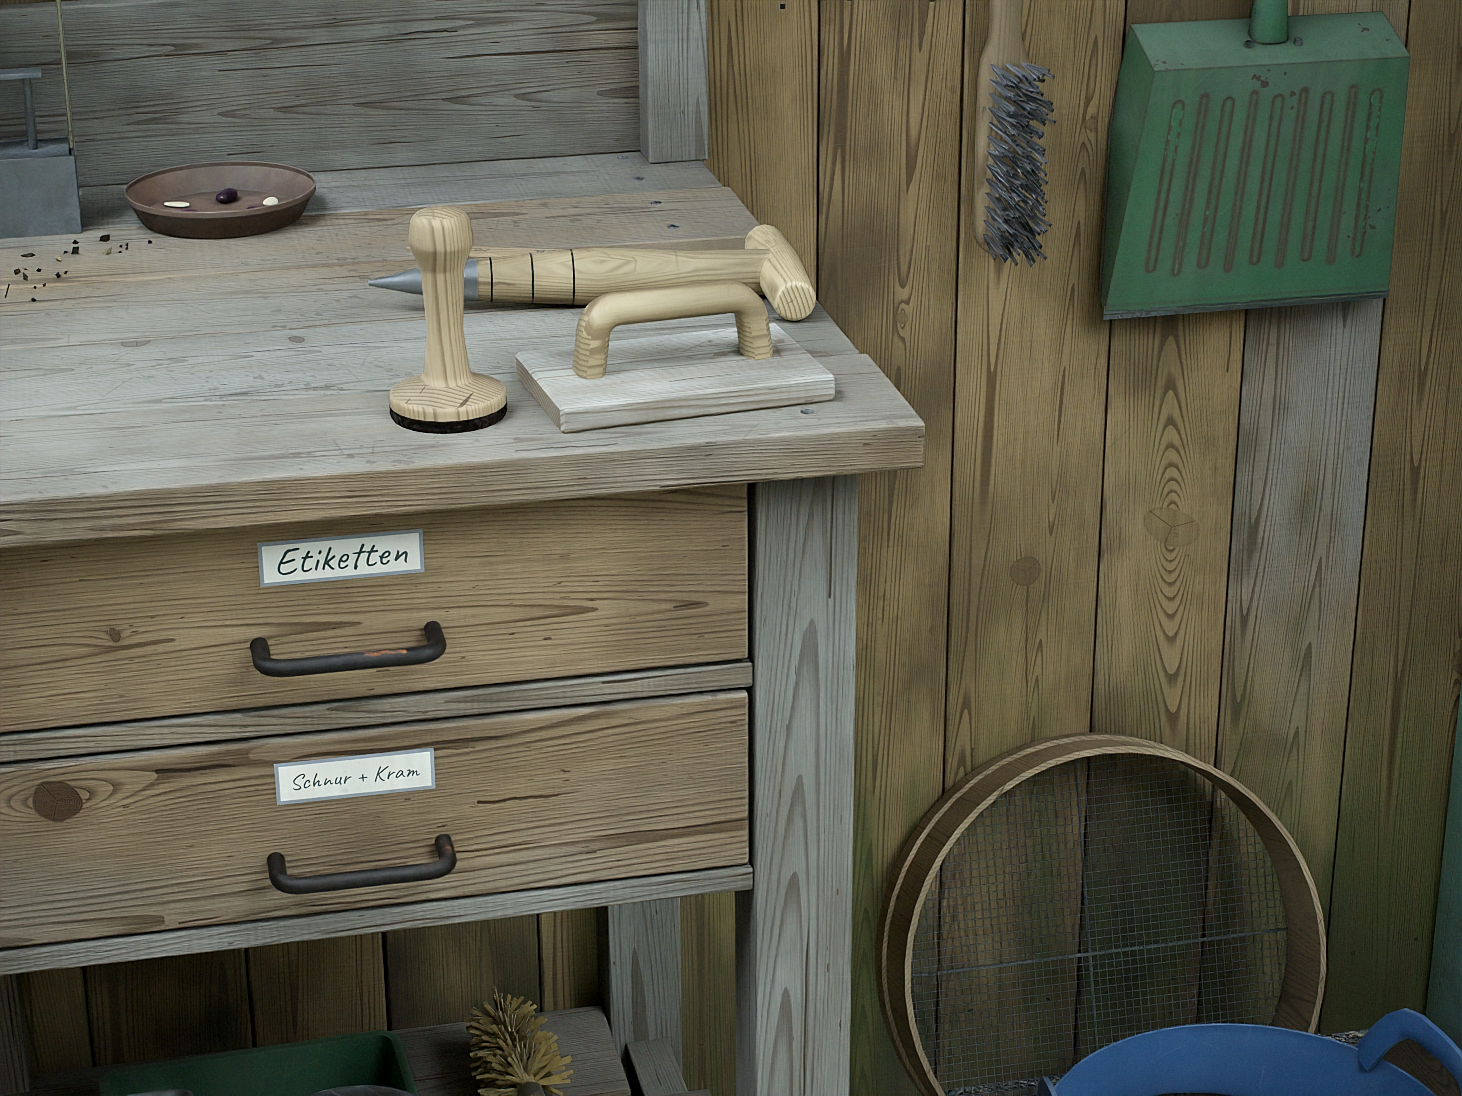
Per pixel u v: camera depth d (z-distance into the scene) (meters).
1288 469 2.351
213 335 1.722
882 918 2.362
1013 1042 2.511
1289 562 2.386
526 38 2.051
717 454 1.554
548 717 1.628
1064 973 2.495
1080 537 2.332
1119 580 2.356
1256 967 2.539
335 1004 2.345
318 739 1.601
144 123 2.014
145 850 1.603
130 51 1.992
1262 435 2.334
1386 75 2.164
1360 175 2.208
